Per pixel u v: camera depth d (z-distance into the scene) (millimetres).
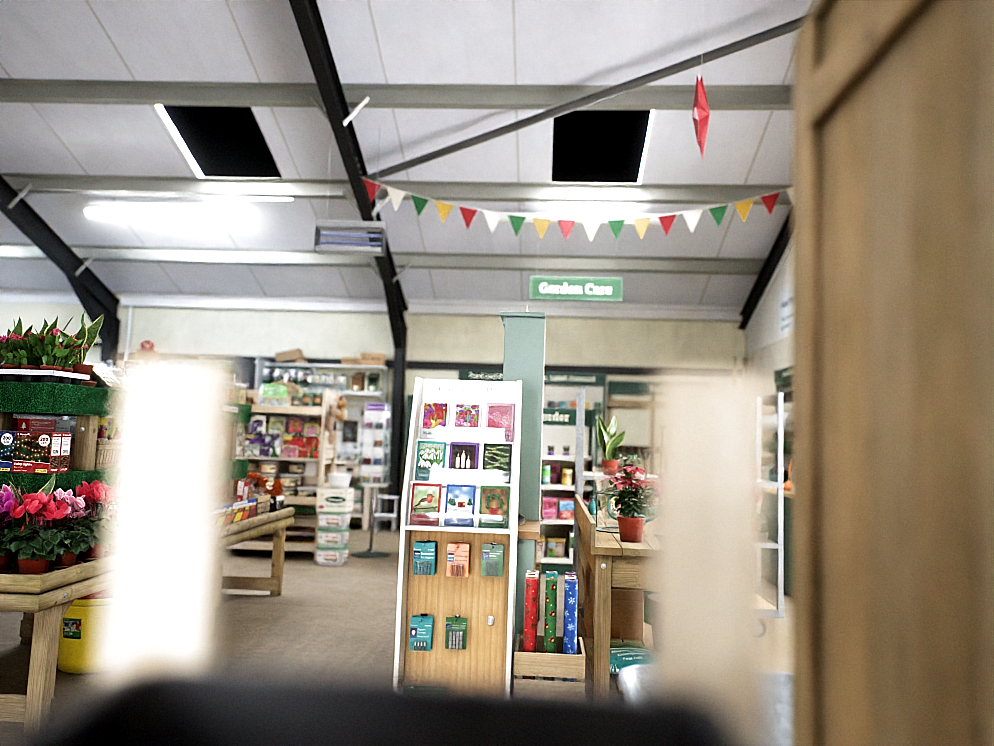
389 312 9704
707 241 8891
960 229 713
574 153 7806
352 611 5297
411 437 3055
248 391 7958
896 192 846
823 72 1036
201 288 10458
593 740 382
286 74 6970
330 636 4636
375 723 389
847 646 944
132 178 8414
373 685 393
